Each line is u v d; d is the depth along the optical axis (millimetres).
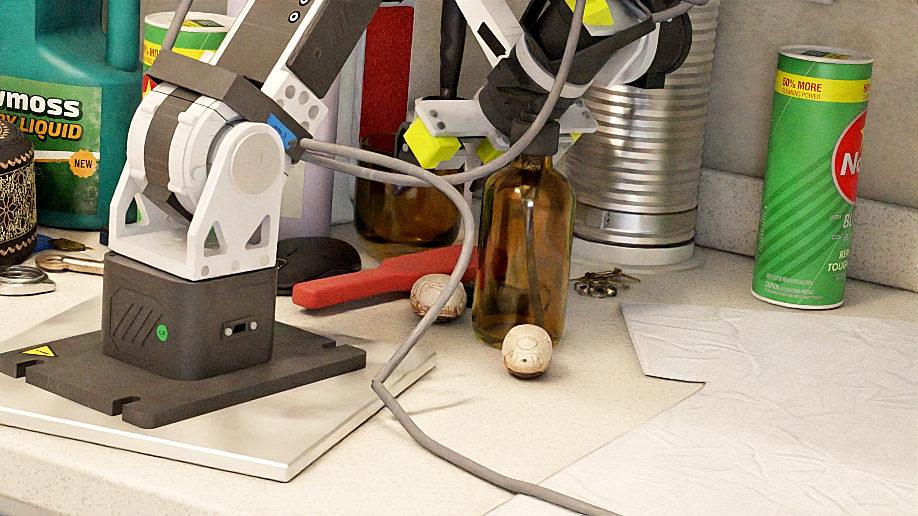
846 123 1497
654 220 1589
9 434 1162
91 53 1570
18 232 1469
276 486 1120
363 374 1276
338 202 1656
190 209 1212
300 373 1243
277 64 1224
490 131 1462
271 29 1242
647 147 1574
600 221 1585
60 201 1569
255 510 1086
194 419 1178
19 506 1209
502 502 1124
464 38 1613
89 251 1527
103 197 1570
